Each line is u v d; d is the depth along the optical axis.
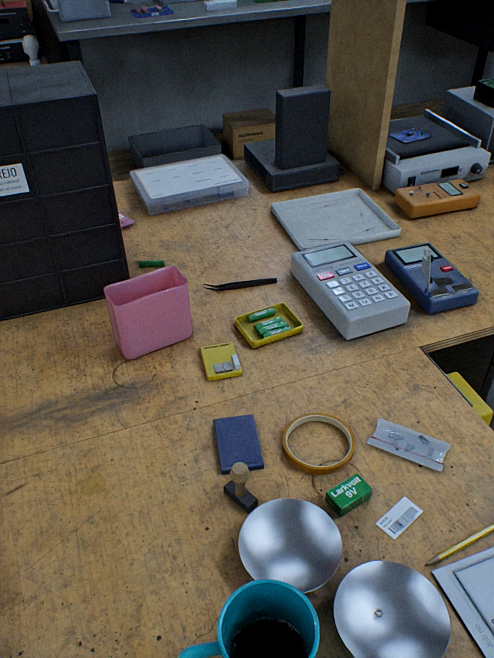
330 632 0.551
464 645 0.541
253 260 1.022
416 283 0.916
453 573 0.589
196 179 1.193
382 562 0.577
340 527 0.633
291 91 1.116
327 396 0.777
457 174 1.200
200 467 0.694
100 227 0.868
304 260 0.944
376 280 0.896
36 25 2.585
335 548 0.594
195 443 0.721
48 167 0.791
